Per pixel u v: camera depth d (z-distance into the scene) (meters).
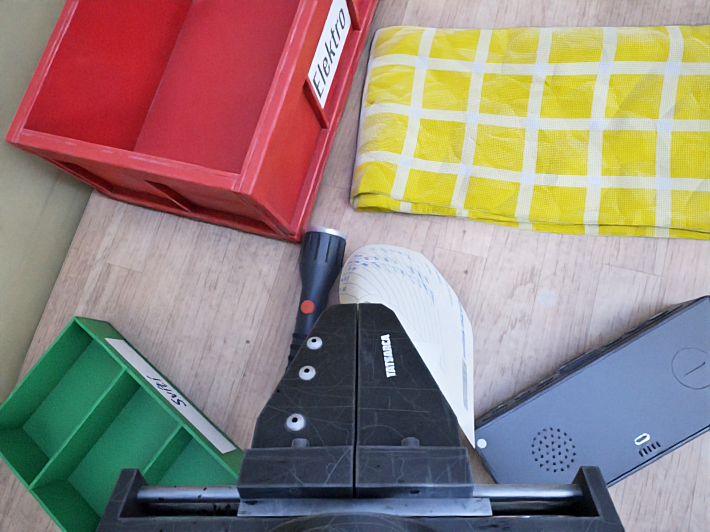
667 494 0.316
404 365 0.175
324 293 0.367
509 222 0.375
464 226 0.382
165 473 0.377
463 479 0.134
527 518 0.131
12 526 0.395
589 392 0.300
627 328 0.343
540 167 0.375
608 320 0.347
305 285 0.368
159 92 0.451
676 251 0.349
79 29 0.357
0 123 0.369
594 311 0.350
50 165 0.419
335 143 0.420
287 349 0.386
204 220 0.413
